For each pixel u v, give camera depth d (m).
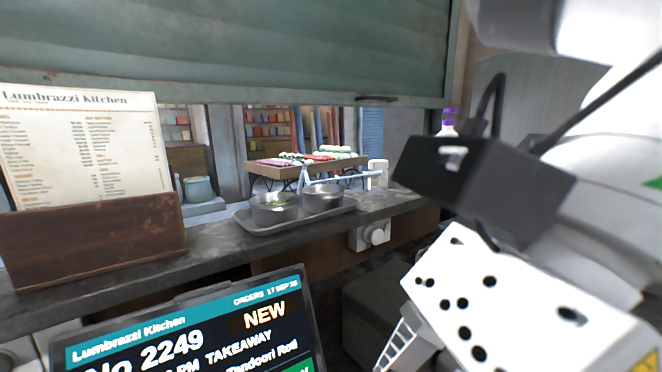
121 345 0.234
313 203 0.461
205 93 0.505
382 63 0.776
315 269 0.584
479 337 0.132
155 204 0.307
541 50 0.116
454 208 0.097
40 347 0.314
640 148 0.114
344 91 0.694
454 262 0.172
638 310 0.475
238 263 0.345
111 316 0.376
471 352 0.131
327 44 0.663
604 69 0.517
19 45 0.383
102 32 0.422
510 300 0.131
